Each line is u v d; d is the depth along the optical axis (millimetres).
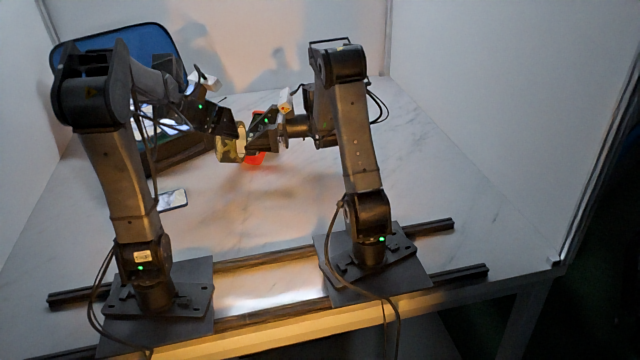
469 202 999
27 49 1164
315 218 979
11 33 1093
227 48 1472
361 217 744
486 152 1058
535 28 816
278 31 1477
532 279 833
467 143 1143
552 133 818
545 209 874
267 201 1039
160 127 1116
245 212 1008
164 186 1111
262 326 749
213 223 981
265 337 752
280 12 1443
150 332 719
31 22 1214
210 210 1021
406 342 1442
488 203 993
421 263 851
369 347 1434
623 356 1608
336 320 769
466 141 1146
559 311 1783
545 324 1736
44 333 758
